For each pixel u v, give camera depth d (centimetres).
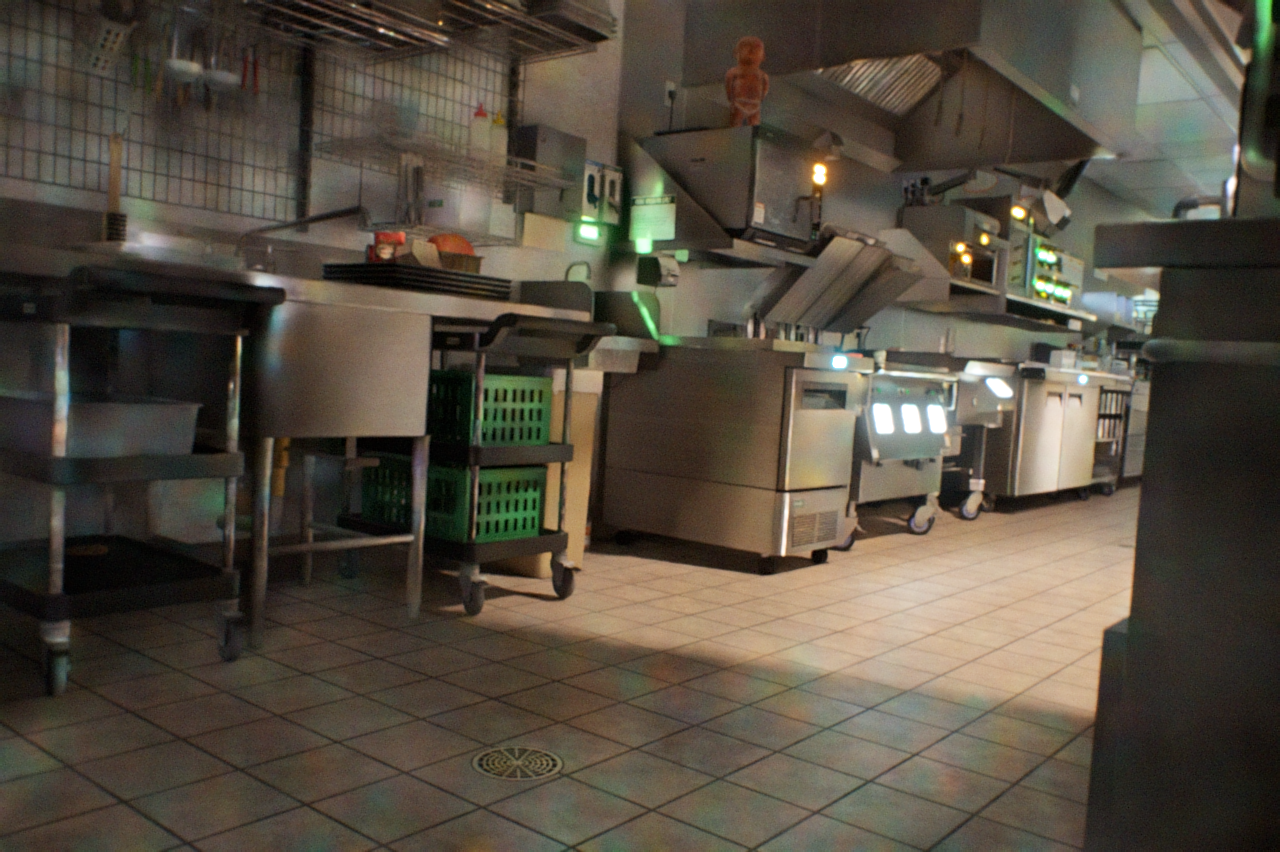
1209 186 964.0
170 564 268.8
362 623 296.0
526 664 265.8
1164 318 87.2
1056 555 499.0
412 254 295.3
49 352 283.1
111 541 291.1
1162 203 1056.6
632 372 423.2
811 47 441.4
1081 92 491.9
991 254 665.3
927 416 514.0
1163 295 87.2
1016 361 639.2
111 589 229.3
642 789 191.3
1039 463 659.8
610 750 209.7
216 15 262.6
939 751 220.8
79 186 285.4
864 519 587.6
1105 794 91.7
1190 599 86.2
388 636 284.1
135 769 186.4
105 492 290.2
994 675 282.3
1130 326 1006.6
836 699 252.7
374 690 238.0
